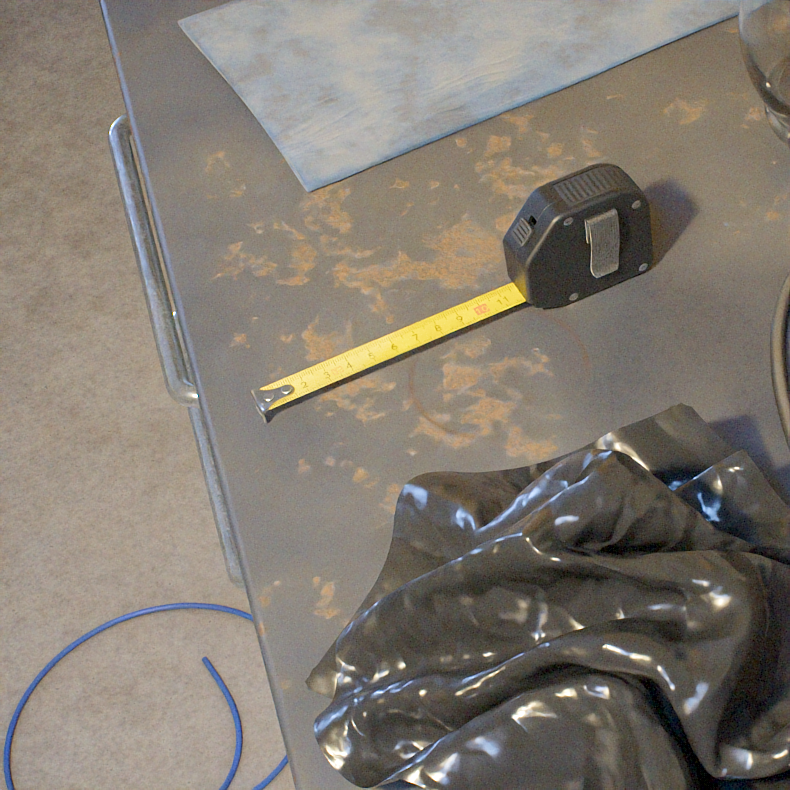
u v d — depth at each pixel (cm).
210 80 98.1
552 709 66.8
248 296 87.9
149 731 182.1
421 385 83.5
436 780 66.6
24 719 184.2
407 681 69.7
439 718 69.1
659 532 69.0
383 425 82.2
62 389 211.4
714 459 76.7
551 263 83.5
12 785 179.1
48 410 209.6
